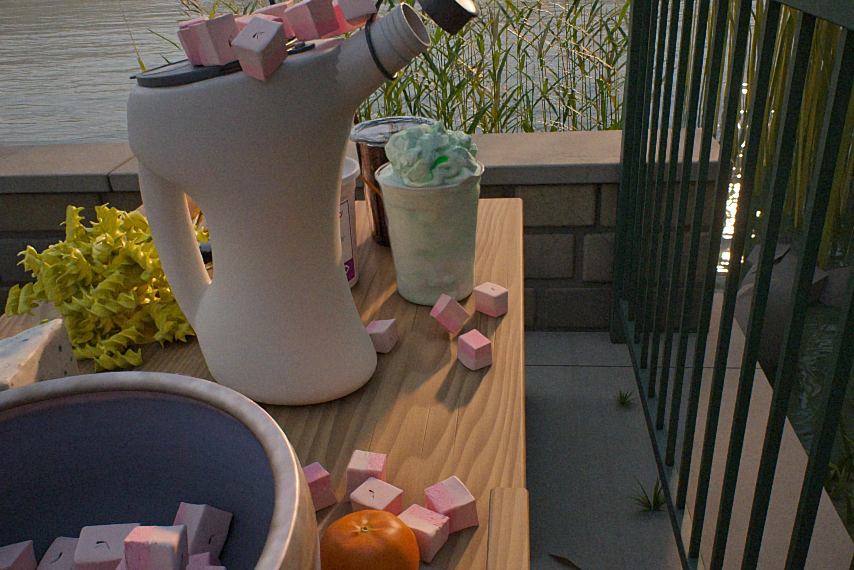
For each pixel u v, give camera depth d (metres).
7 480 0.466
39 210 2.320
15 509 0.469
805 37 0.799
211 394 0.438
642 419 1.918
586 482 1.723
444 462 0.584
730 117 1.078
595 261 2.194
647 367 1.847
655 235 1.679
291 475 0.368
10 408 0.445
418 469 0.579
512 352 0.722
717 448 1.803
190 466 0.479
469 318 0.786
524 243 2.197
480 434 0.613
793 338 0.830
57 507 0.478
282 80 0.517
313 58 0.525
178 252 0.658
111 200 2.288
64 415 0.467
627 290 2.145
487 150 2.203
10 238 2.395
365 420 0.639
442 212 0.755
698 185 1.250
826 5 0.709
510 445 0.598
